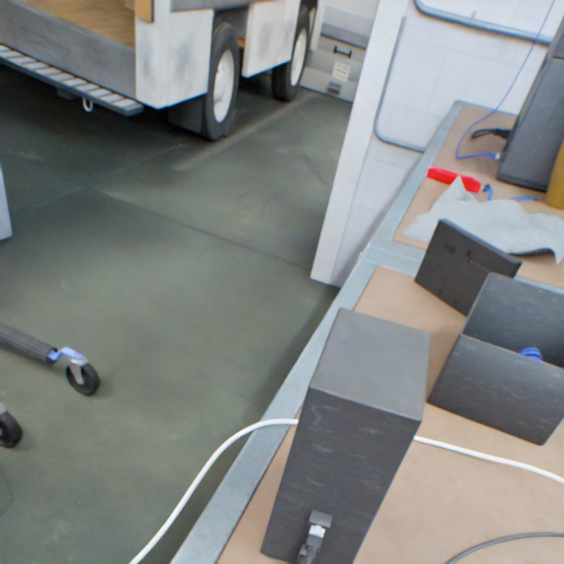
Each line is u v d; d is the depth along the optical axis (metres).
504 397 0.789
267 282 3.176
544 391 0.765
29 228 3.010
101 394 2.166
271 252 3.480
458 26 2.561
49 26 3.661
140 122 4.686
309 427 0.450
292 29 5.540
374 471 0.462
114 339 2.456
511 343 0.994
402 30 2.604
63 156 3.812
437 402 0.831
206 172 4.236
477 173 1.844
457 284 1.083
